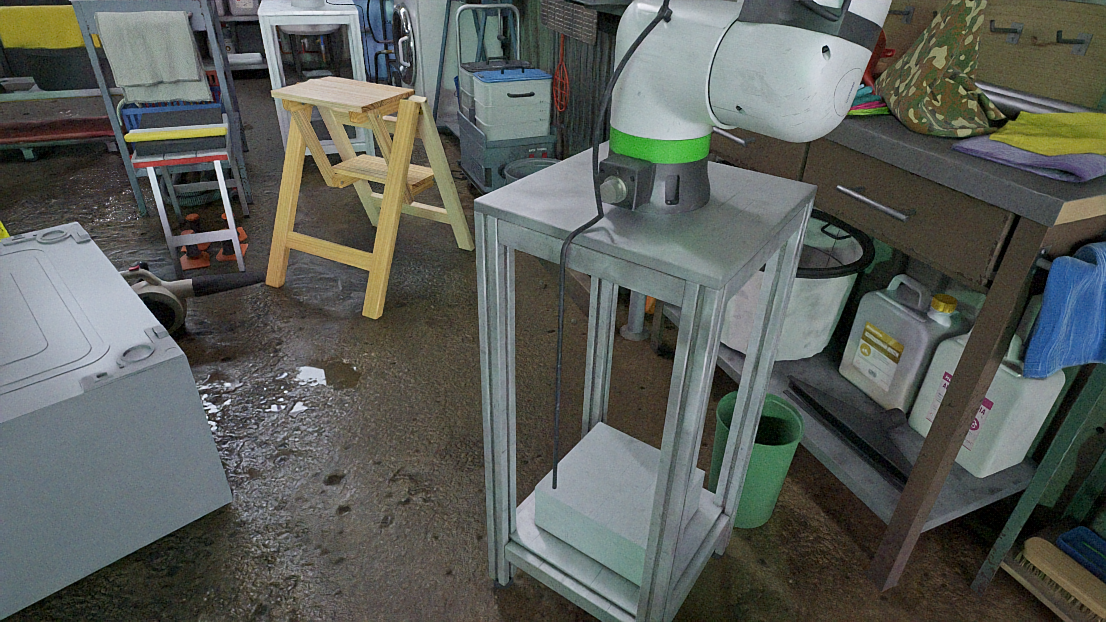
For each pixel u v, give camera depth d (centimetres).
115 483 124.1
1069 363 95.9
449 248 258.0
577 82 293.0
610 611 110.5
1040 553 121.5
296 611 124.0
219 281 199.1
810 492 153.4
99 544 126.7
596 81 276.2
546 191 91.1
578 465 124.0
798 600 129.0
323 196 299.6
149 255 245.5
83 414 115.1
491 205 86.3
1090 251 90.9
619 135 84.4
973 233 98.5
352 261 214.8
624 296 229.3
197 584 128.2
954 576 134.7
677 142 81.6
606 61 265.3
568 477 121.3
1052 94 122.0
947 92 113.2
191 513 138.3
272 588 128.0
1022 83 126.4
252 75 503.1
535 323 212.6
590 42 238.5
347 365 190.2
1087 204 87.2
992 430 128.1
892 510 126.0
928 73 107.7
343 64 540.8
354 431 166.8
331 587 128.6
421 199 299.9
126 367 119.4
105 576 129.1
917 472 117.3
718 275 71.2
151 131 216.7
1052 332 92.1
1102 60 113.8
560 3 254.8
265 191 302.7
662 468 88.1
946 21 107.9
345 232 267.6
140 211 272.5
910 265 159.4
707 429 171.1
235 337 201.3
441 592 128.2
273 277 227.0
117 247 250.3
